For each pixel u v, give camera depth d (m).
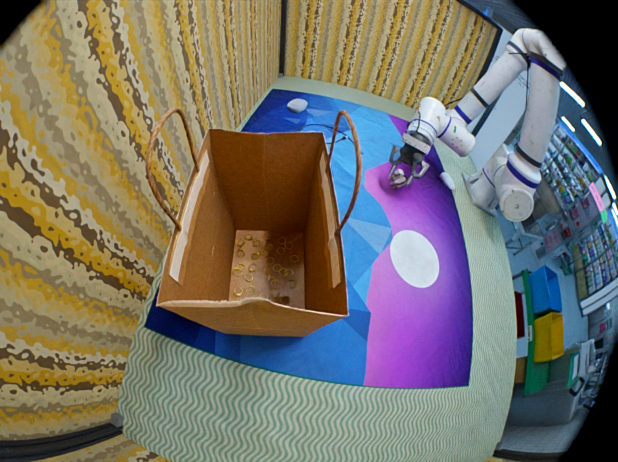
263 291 0.501
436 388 0.393
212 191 0.356
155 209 0.451
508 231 1.603
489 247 0.581
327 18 0.650
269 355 0.442
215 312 0.220
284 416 0.384
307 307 0.445
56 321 0.209
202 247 0.322
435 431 0.338
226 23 0.368
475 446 0.277
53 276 0.203
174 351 0.435
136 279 0.432
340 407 0.392
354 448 0.344
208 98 0.498
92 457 0.172
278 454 0.342
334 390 0.409
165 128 0.386
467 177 0.725
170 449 0.327
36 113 0.095
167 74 0.305
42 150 0.133
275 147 0.310
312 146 0.316
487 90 0.303
